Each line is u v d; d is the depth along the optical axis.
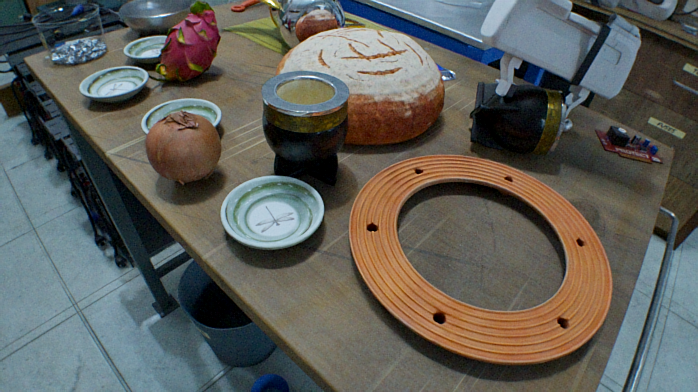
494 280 0.340
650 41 1.253
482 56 0.728
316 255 0.346
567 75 0.419
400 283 0.308
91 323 1.131
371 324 0.300
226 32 0.721
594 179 0.464
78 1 2.372
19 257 1.276
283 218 0.365
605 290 0.315
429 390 0.265
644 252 0.378
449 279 0.338
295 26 0.583
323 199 0.400
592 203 0.429
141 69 0.539
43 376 0.993
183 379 1.040
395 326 0.301
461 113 0.555
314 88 0.391
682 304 1.337
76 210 1.466
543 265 0.356
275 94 0.350
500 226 0.391
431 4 0.871
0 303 1.137
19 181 1.559
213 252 0.340
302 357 0.278
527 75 1.055
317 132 0.350
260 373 1.074
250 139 0.468
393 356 0.282
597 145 0.526
